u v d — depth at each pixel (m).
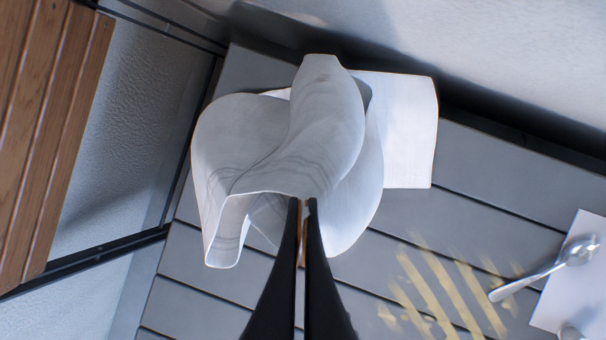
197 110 1.001
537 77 0.467
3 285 0.609
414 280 0.617
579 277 0.596
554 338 0.610
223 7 0.814
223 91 0.612
